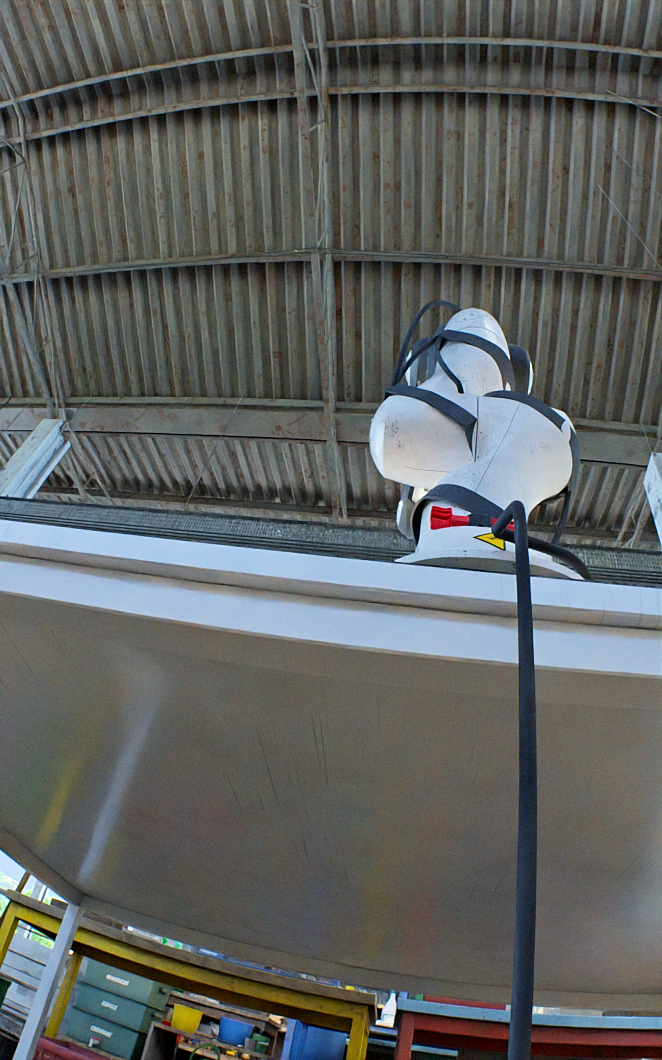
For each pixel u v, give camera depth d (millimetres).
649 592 335
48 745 648
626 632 328
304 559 373
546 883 637
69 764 673
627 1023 1249
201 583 378
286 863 740
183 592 373
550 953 880
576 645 325
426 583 353
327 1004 1396
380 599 357
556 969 967
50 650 489
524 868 192
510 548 404
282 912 949
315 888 799
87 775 682
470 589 348
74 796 758
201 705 489
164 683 478
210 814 669
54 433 8170
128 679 488
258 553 379
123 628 375
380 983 1184
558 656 321
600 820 504
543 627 336
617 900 653
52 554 397
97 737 591
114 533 401
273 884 828
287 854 712
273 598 366
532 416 650
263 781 568
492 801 508
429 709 425
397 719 442
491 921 779
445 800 522
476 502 552
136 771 629
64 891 1257
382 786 524
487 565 371
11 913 1578
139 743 574
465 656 327
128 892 1150
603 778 451
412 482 705
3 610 398
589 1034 1261
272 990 1430
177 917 1218
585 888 634
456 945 914
